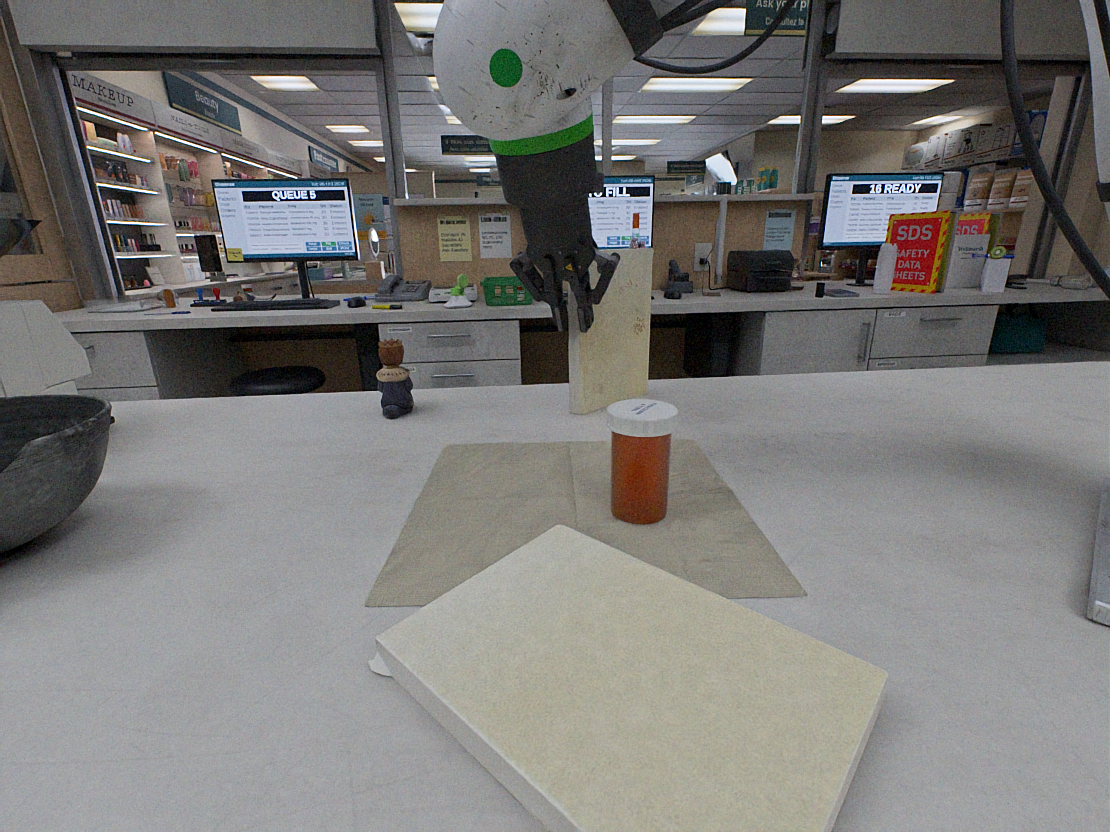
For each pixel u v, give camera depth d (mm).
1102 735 242
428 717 258
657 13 322
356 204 7808
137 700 271
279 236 2166
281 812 216
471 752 238
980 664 283
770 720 227
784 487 489
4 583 369
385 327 1868
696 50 5033
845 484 493
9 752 244
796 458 553
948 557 378
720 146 10184
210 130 4687
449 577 365
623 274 705
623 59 347
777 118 7923
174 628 322
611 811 195
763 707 234
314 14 1991
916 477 504
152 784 228
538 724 231
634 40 322
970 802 215
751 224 2449
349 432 657
